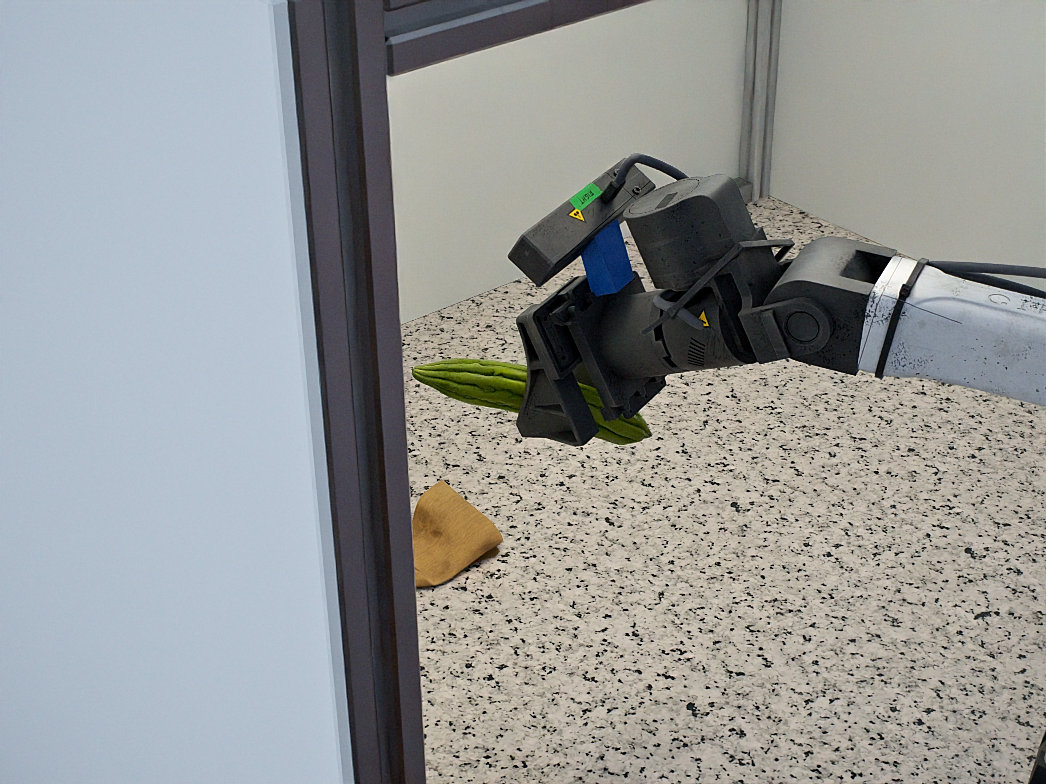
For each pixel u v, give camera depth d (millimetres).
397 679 581
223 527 587
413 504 1676
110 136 549
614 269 1147
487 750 1382
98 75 541
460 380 1214
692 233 1076
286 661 584
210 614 625
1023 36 1872
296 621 565
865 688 1439
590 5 513
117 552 683
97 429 652
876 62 2047
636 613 1528
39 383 687
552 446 1761
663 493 1687
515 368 1234
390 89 1836
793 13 2125
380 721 594
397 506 546
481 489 1697
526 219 2043
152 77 511
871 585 1558
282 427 523
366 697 574
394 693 584
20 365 698
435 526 1603
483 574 1579
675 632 1505
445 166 1929
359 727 578
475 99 1917
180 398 578
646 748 1381
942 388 1848
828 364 1064
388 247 501
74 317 631
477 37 490
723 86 2170
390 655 576
